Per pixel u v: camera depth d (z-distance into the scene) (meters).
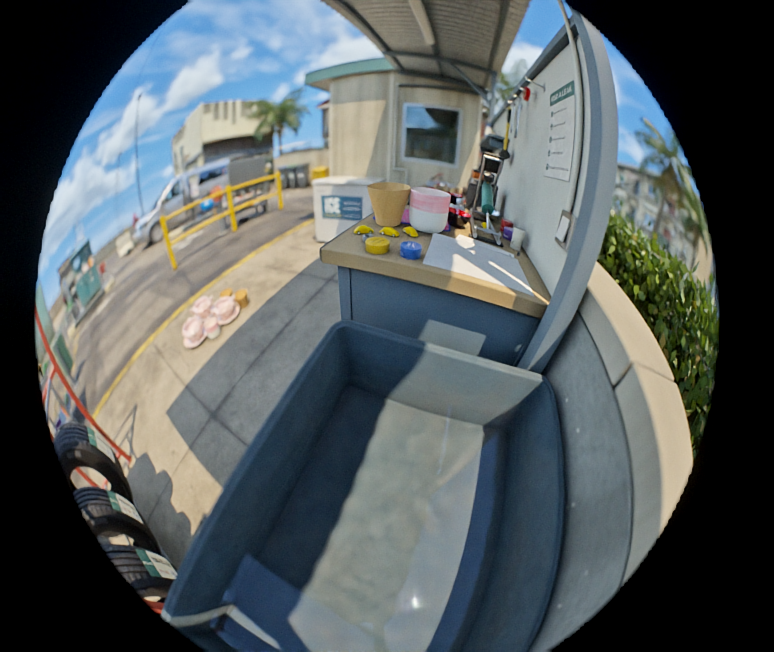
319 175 7.416
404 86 1.907
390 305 0.616
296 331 1.661
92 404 0.595
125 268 3.278
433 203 0.617
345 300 0.661
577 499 0.171
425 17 0.525
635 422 0.111
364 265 0.548
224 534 0.180
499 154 0.890
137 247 4.971
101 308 1.790
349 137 2.562
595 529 0.092
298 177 7.574
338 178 2.601
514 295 0.440
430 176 2.551
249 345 1.519
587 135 0.200
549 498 0.215
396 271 0.525
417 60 1.381
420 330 0.625
